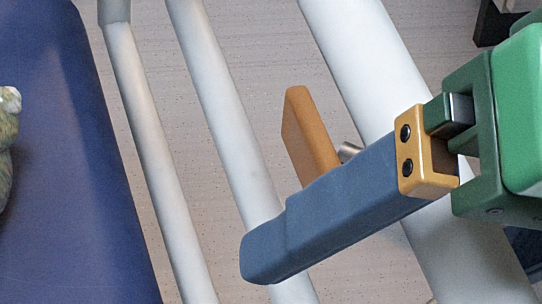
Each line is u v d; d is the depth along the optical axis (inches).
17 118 26.03
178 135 66.44
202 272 33.12
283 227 15.11
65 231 26.58
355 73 16.64
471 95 12.60
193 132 66.68
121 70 38.39
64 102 29.37
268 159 65.71
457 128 12.47
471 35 74.01
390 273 60.97
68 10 32.22
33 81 29.72
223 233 61.97
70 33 31.42
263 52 71.53
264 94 69.11
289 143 24.42
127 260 26.40
